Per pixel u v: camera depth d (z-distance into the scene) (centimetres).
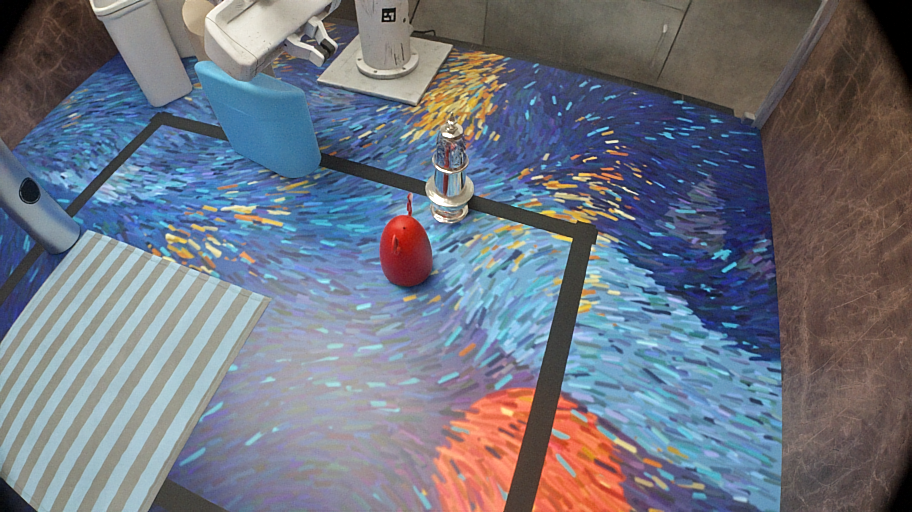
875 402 35.4
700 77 129.4
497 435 48.7
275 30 47.6
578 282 59.5
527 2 130.8
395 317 56.2
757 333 55.7
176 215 64.6
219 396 50.2
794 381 49.5
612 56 135.2
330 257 61.0
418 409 50.1
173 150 72.3
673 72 131.6
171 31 82.1
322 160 71.0
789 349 52.5
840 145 51.6
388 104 78.9
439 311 56.8
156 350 52.9
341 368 52.5
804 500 40.6
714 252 62.7
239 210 65.2
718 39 118.0
